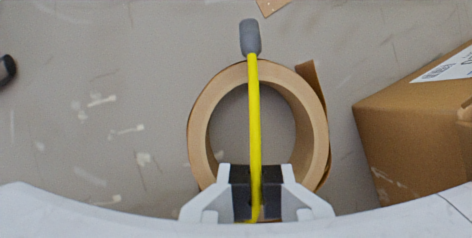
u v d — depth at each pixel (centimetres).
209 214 6.7
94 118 12.6
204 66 18.3
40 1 10.8
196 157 13.0
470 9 37.6
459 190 9.0
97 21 13.9
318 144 17.4
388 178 21.5
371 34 27.2
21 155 7.8
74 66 12.3
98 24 13.9
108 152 12.8
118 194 12.5
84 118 12.1
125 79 14.7
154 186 14.3
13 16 8.9
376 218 7.3
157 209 13.9
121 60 14.7
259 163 10.0
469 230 6.7
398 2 29.9
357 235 6.5
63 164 10.2
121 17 15.1
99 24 14.0
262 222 14.5
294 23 23.0
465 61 24.0
